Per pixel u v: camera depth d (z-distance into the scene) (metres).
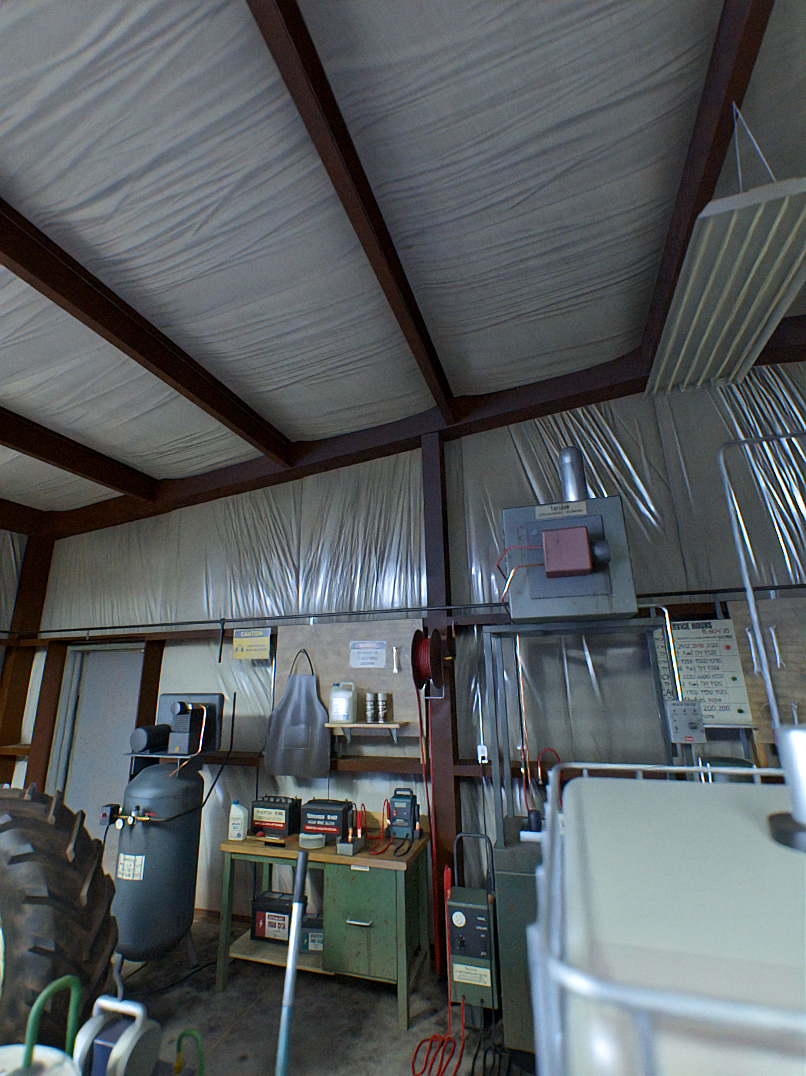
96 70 1.672
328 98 1.888
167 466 4.437
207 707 3.574
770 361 3.465
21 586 5.016
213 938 3.451
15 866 1.858
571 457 3.099
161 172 2.025
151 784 3.168
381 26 1.667
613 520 2.476
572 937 0.645
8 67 1.634
